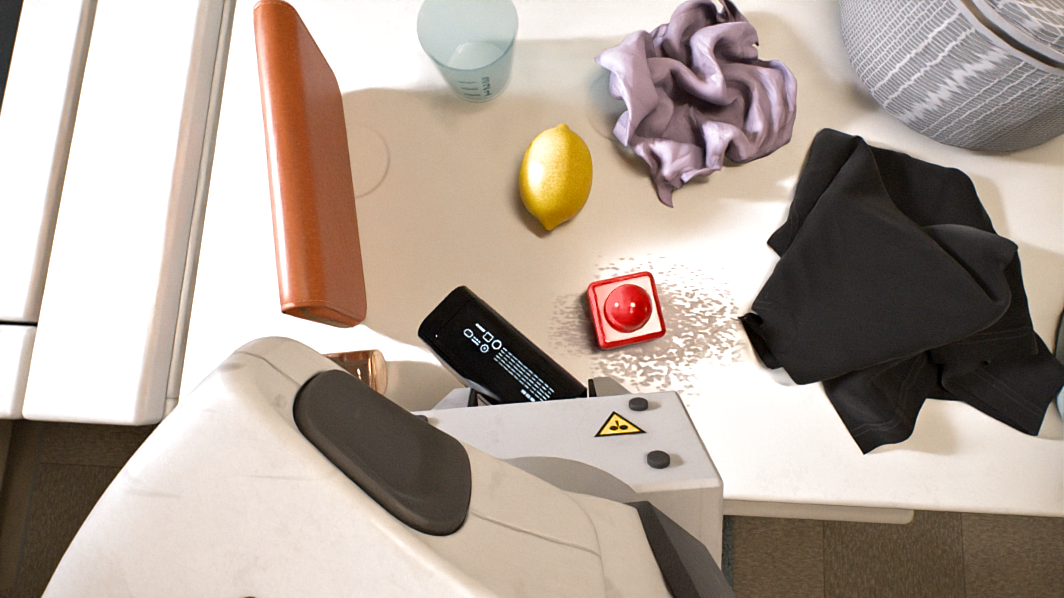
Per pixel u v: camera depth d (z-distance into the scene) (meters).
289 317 0.437
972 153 0.453
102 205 0.452
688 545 0.106
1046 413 0.422
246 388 0.080
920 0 0.370
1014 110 0.382
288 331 0.435
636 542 0.102
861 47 0.434
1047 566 1.259
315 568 0.079
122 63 0.470
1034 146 0.453
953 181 0.435
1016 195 0.447
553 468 0.133
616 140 0.457
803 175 0.440
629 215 0.447
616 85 0.423
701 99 0.438
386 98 0.464
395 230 0.447
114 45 0.472
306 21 0.474
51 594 0.090
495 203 0.449
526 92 0.463
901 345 0.395
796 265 0.420
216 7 0.494
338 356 0.396
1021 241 0.442
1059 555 1.263
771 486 0.416
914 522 1.275
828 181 0.435
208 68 0.487
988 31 0.342
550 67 0.467
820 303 0.417
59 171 0.458
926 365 0.421
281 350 0.091
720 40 0.435
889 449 0.419
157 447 0.083
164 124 0.461
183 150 0.462
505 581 0.080
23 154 0.455
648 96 0.419
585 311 0.436
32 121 0.459
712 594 0.093
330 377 0.093
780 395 0.425
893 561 1.263
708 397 0.426
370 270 0.442
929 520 1.276
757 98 0.437
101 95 0.466
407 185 0.452
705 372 0.428
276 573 0.080
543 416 0.177
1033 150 0.453
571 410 0.179
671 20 0.437
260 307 0.438
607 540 0.100
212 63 0.493
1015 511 0.413
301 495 0.078
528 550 0.087
